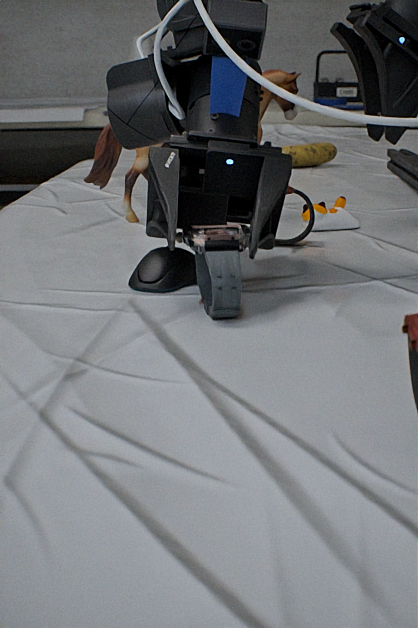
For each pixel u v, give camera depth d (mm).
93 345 568
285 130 2068
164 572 316
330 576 314
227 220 751
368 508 360
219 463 404
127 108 762
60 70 3725
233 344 571
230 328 604
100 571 319
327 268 768
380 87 890
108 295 686
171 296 682
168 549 331
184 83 776
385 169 1417
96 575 317
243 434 432
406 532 341
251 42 661
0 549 333
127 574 316
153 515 359
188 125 727
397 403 472
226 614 290
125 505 363
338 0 3616
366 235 904
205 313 638
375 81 940
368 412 461
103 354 551
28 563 324
